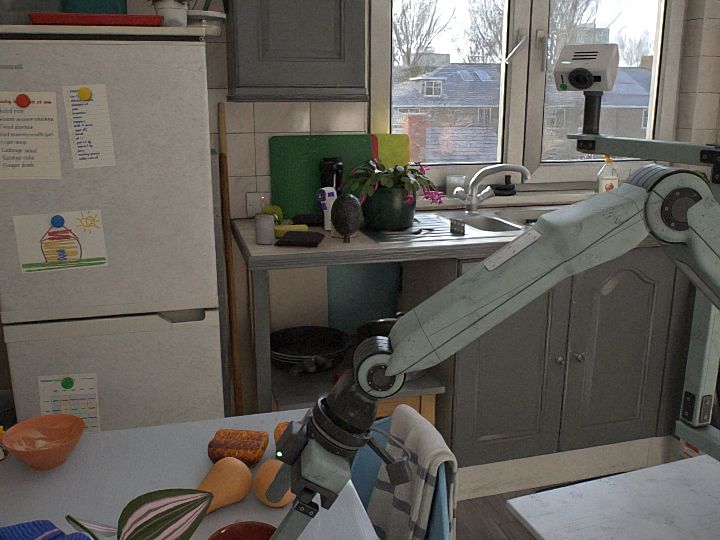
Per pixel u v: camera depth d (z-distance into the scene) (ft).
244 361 8.436
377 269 8.623
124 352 5.877
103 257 5.643
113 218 5.594
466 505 7.390
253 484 3.227
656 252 7.284
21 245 5.447
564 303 7.118
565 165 9.264
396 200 7.215
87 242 5.580
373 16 8.084
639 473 3.375
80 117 5.342
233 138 7.741
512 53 8.480
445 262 7.026
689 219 2.119
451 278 6.896
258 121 7.770
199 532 3.049
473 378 7.034
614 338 7.405
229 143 7.742
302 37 6.670
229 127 7.700
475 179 8.222
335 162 7.648
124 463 3.629
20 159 5.296
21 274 5.506
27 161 5.313
